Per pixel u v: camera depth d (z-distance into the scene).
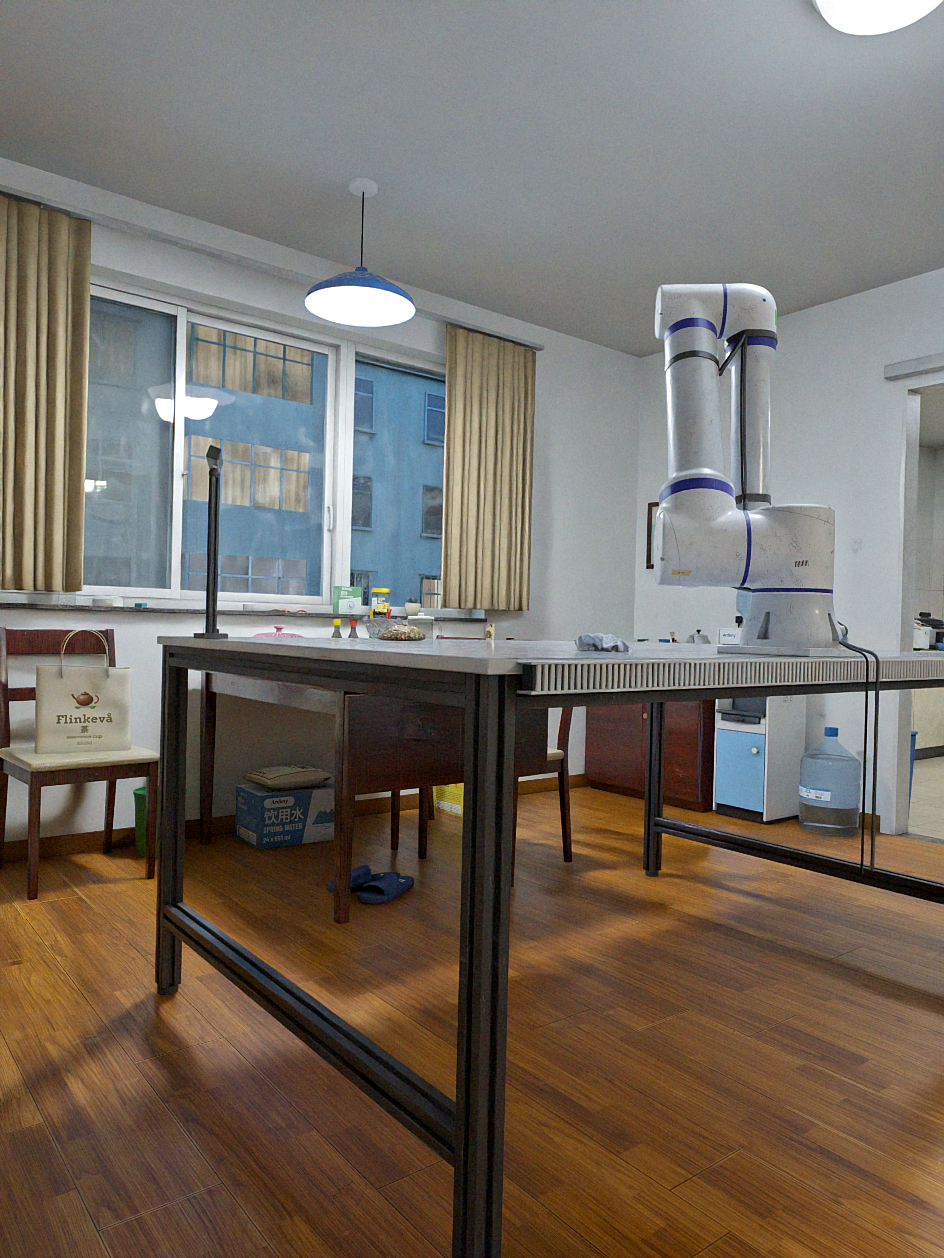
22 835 3.277
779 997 2.214
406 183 3.302
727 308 1.961
